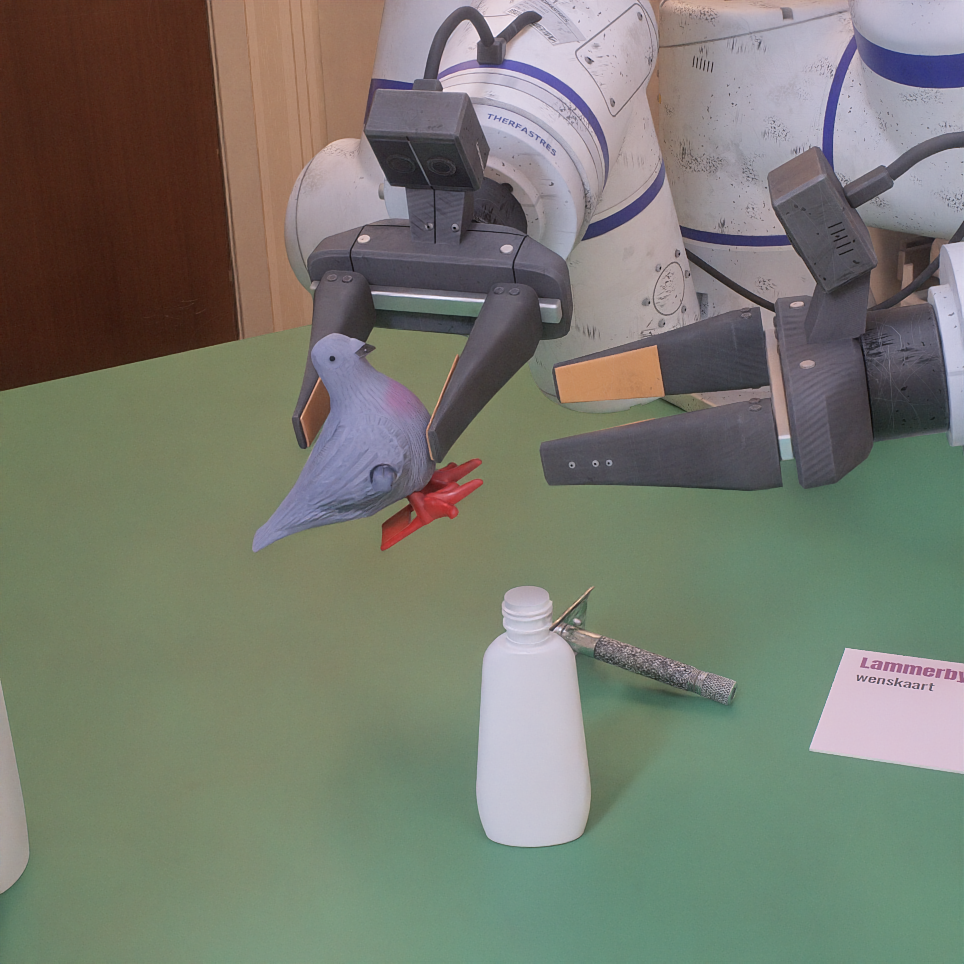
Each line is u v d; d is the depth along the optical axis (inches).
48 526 51.82
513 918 35.02
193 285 132.19
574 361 31.25
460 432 30.45
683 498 51.81
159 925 35.27
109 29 123.09
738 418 27.24
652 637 44.66
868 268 27.63
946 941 33.91
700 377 31.13
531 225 34.03
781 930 34.38
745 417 27.21
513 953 34.08
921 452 54.03
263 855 37.18
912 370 28.12
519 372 61.32
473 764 39.89
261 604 47.03
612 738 40.62
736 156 54.98
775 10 53.36
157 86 126.02
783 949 33.88
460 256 32.01
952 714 40.82
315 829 37.93
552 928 34.70
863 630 44.55
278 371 62.33
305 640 45.22
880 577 47.01
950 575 46.96
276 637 45.42
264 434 57.32
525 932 34.62
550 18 35.43
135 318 130.81
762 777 39.00
